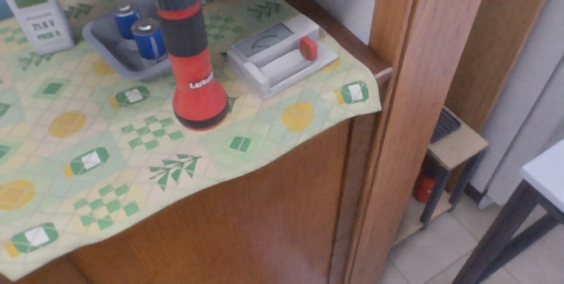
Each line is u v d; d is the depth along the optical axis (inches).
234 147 21.53
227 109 22.36
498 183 62.52
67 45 25.65
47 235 18.76
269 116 22.61
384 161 32.45
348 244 42.00
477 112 57.72
